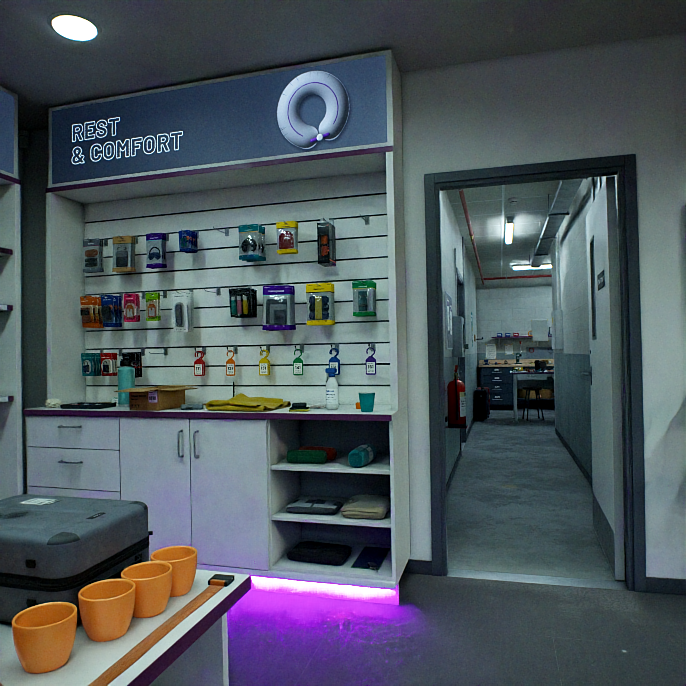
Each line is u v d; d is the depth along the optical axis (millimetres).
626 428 2702
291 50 2783
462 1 2408
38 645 1069
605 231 2908
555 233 6355
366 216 3045
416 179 2995
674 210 2657
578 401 5523
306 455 2763
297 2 2397
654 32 2654
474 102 2916
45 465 3072
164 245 3278
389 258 2723
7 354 3087
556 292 7385
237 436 2759
